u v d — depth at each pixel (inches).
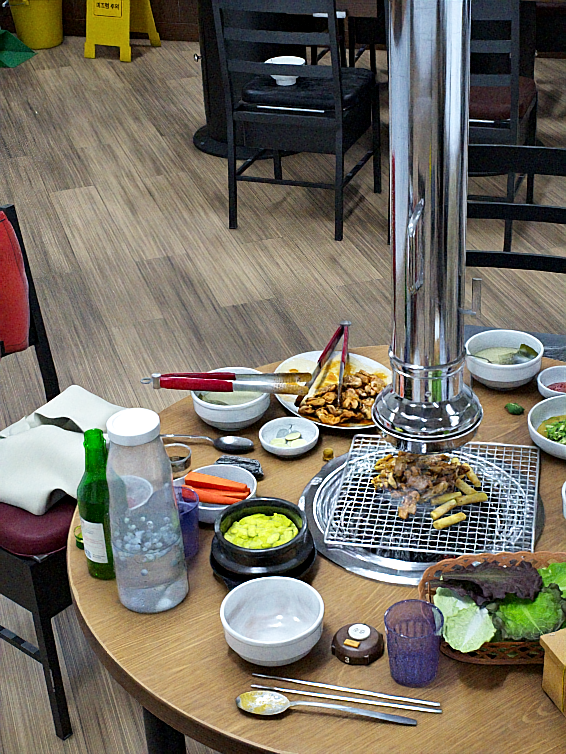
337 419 81.00
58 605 96.44
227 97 175.48
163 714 62.41
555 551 70.45
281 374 82.31
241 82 202.93
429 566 69.60
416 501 73.00
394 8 60.45
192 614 67.37
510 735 59.08
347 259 172.58
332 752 58.70
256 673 63.17
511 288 162.91
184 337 155.76
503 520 73.27
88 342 155.82
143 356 152.17
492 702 60.92
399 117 62.68
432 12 59.52
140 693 63.31
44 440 95.24
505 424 81.69
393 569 69.23
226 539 69.41
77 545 72.63
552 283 163.57
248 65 171.19
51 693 98.02
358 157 205.07
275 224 183.76
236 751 60.05
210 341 154.58
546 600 63.24
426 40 60.16
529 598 63.34
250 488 75.38
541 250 172.14
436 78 61.01
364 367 87.46
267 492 76.52
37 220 189.12
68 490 93.68
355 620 66.37
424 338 67.67
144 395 144.40
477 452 78.58
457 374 69.46
